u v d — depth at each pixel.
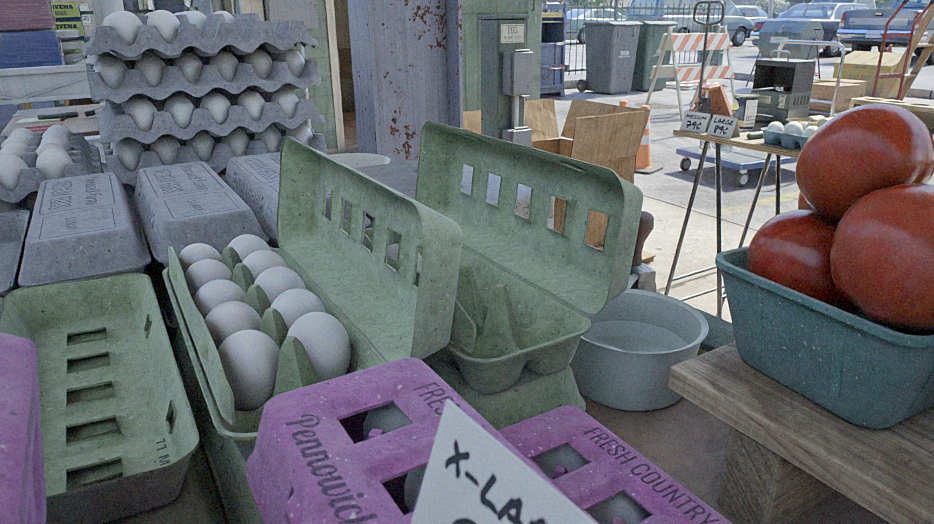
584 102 2.352
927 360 0.323
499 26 1.769
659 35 9.055
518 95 1.820
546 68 8.539
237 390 0.379
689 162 4.522
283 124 0.891
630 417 0.519
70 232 0.549
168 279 0.534
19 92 1.087
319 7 4.859
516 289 0.523
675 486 0.339
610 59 8.758
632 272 0.658
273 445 0.275
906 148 0.330
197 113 0.830
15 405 0.189
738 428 0.391
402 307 0.453
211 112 0.847
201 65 0.853
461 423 0.195
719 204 1.827
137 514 0.325
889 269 0.302
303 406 0.290
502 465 0.179
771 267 0.382
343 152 5.311
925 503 0.304
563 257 0.528
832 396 0.366
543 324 0.483
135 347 0.495
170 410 0.390
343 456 0.257
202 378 0.384
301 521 0.240
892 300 0.306
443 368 0.467
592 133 1.958
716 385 0.408
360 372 0.318
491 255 0.567
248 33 0.874
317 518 0.228
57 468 0.354
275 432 0.276
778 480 0.377
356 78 1.698
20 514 0.158
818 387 0.375
